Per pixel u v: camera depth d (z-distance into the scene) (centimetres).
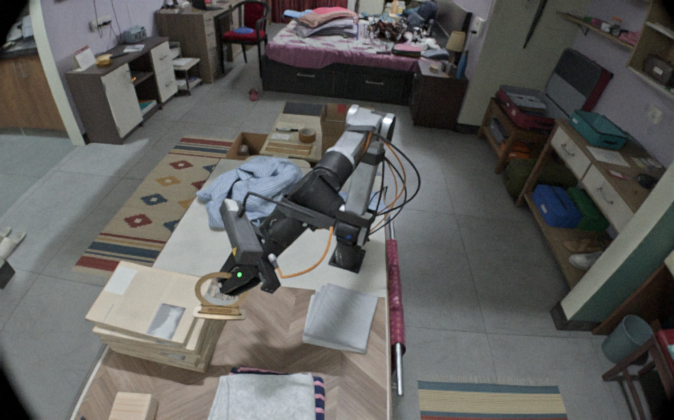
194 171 238.6
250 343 71.7
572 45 261.6
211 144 268.5
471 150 299.9
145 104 293.0
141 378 62.9
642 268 128.5
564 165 266.4
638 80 188.1
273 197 100.7
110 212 199.4
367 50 344.8
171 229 193.3
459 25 312.9
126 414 53.3
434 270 187.9
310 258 91.9
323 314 77.9
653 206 113.6
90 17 232.8
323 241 97.2
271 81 354.6
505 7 249.0
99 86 224.4
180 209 207.0
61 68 215.2
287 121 210.9
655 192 113.1
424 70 302.6
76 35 222.7
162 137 271.9
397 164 270.4
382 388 66.8
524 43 265.7
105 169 232.4
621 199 139.9
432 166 272.8
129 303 61.0
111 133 251.0
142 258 174.8
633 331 149.3
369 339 75.0
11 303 142.3
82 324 141.8
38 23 187.1
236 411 56.4
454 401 133.1
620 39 173.1
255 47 489.5
